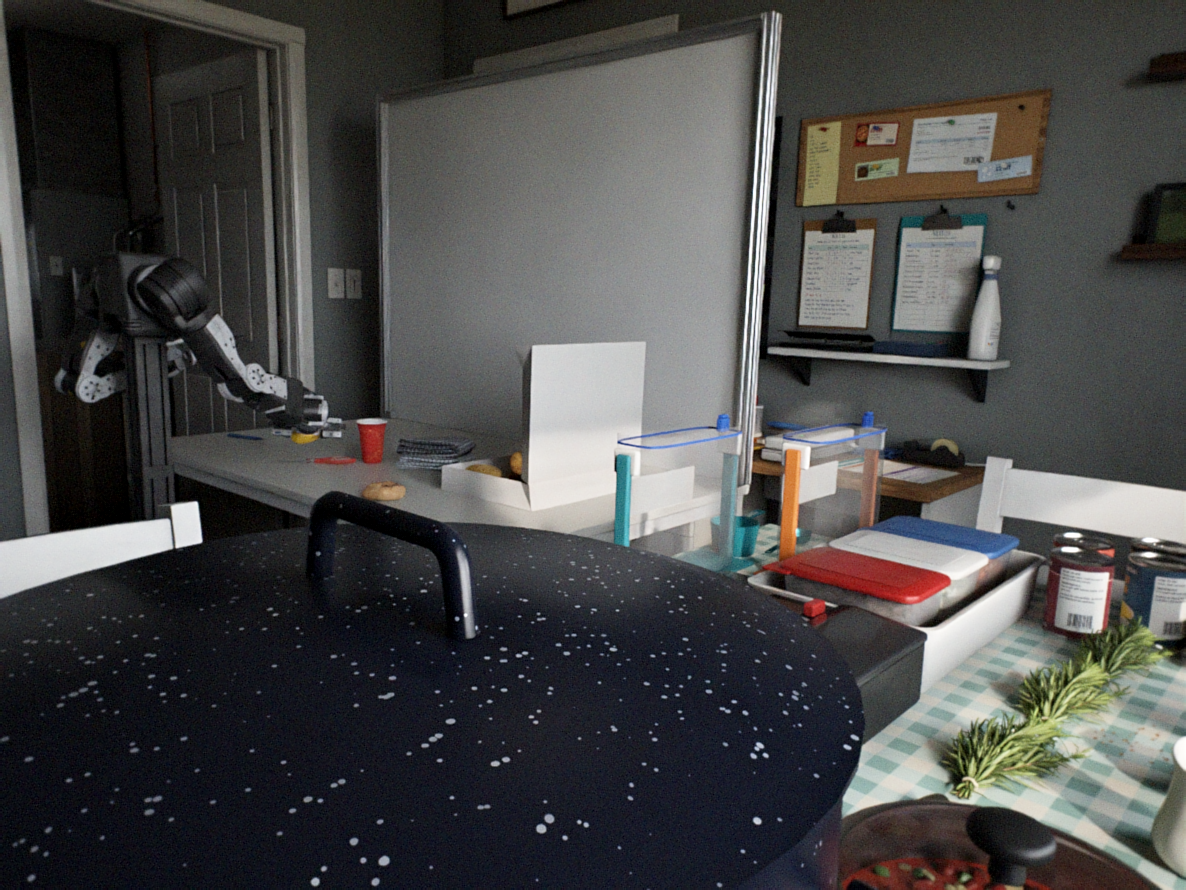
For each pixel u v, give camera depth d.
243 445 2.547
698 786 0.231
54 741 0.235
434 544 0.299
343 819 0.205
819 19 2.617
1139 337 2.169
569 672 0.280
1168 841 0.715
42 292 5.618
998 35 2.305
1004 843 0.451
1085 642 1.199
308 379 3.442
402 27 3.561
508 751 0.235
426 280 2.972
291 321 3.409
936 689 1.038
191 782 0.217
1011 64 2.292
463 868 0.196
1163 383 2.147
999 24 2.301
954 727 0.948
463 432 2.898
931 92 2.429
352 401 3.621
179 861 0.193
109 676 0.270
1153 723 0.976
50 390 3.960
